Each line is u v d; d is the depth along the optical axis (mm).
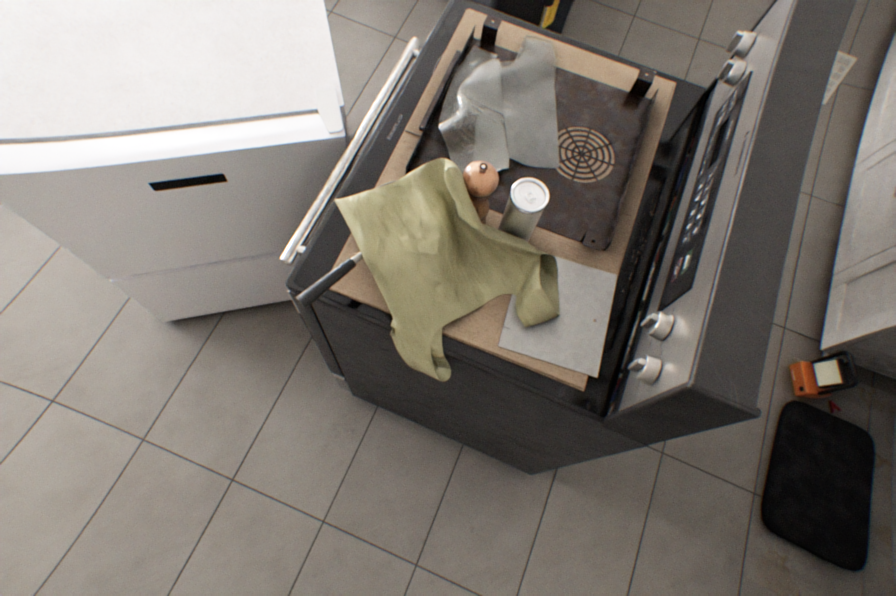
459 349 893
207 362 1769
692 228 835
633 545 1670
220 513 1614
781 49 808
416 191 891
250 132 1109
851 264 1875
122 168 1073
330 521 1628
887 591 1693
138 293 1568
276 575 1568
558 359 891
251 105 1130
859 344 1727
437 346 890
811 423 1819
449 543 1631
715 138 918
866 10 2553
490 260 926
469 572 1608
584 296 936
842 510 1727
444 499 1673
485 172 813
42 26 1154
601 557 1650
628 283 961
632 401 788
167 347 1777
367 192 874
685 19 2490
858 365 1941
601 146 1052
